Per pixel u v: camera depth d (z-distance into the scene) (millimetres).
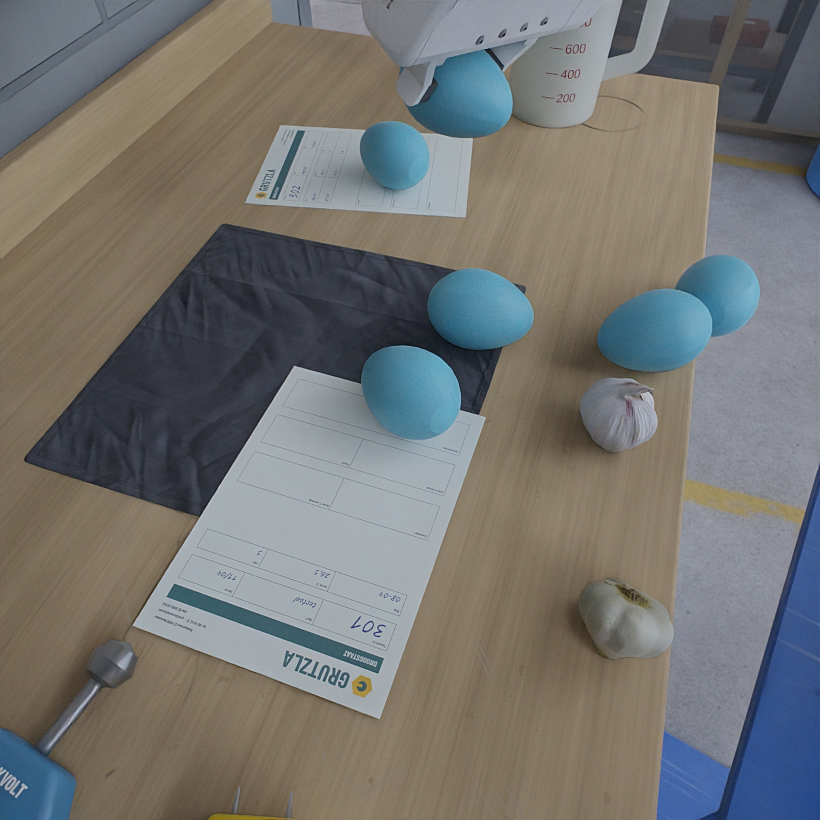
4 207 570
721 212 2156
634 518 418
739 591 1337
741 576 1358
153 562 399
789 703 361
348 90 778
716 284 477
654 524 415
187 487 431
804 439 1577
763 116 2470
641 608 344
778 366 1726
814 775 339
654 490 431
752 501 1470
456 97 417
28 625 375
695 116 739
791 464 1532
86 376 494
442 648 367
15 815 293
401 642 366
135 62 691
